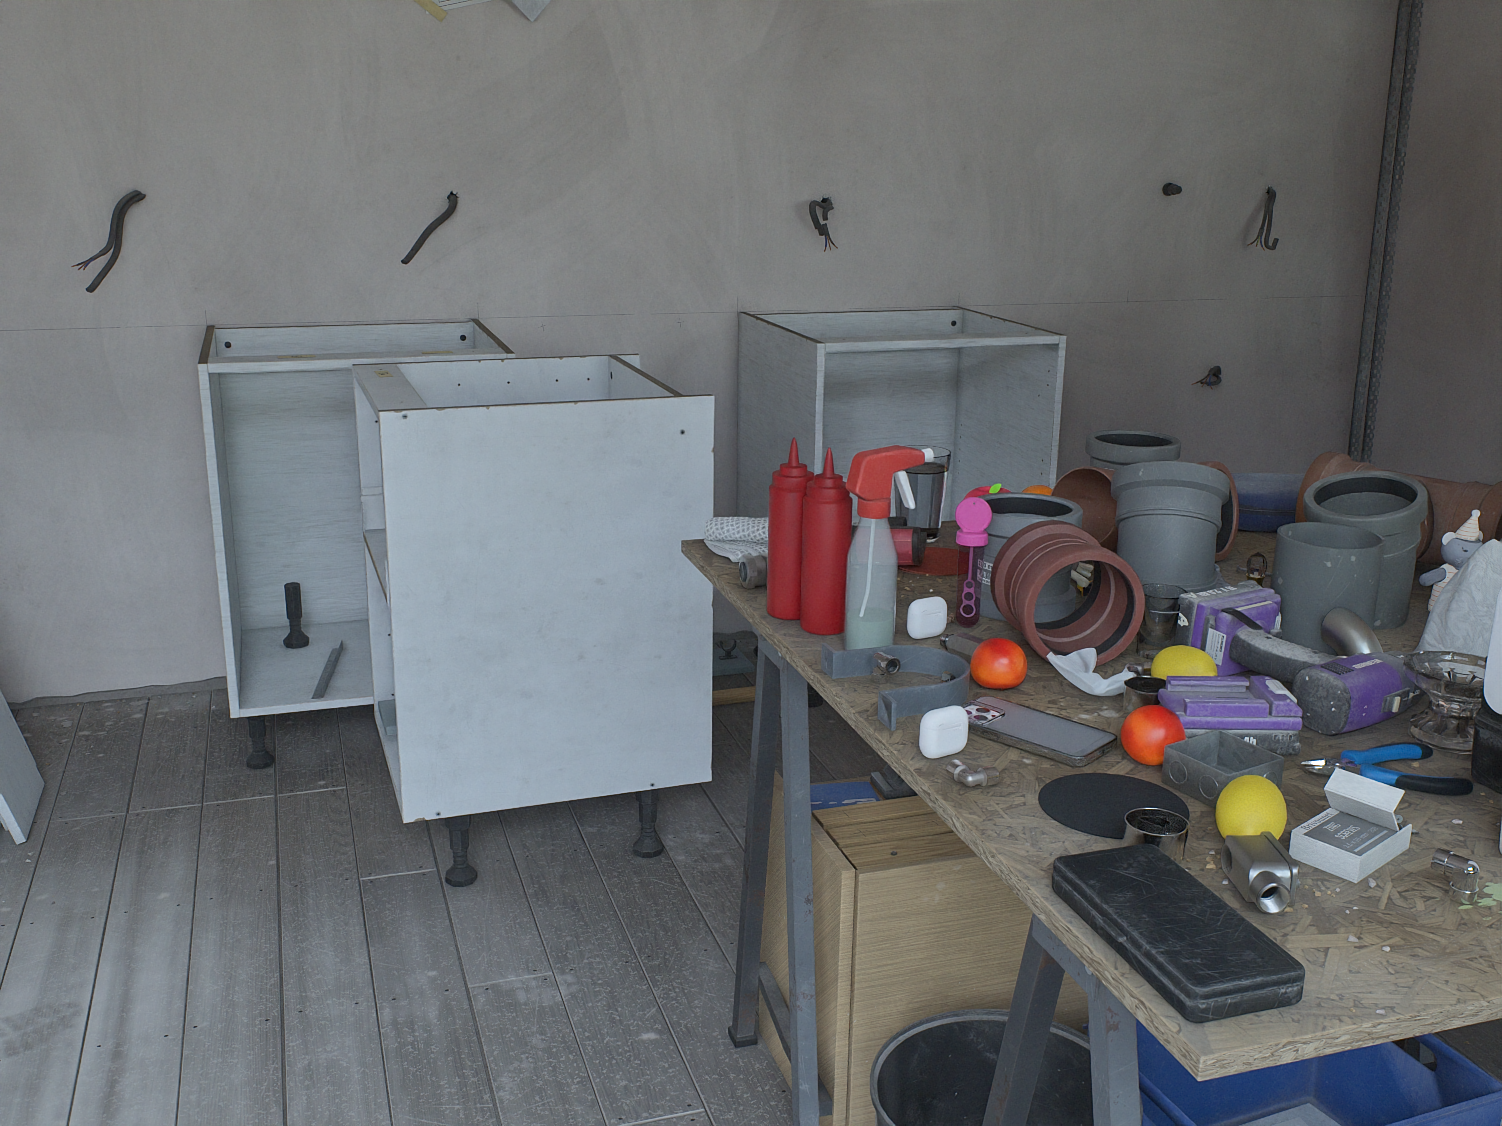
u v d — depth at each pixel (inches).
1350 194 160.98
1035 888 43.45
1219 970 37.39
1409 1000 38.08
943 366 149.14
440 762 99.25
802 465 65.67
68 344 125.80
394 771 105.83
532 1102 80.61
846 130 141.59
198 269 127.31
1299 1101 81.18
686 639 102.83
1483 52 148.07
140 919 98.47
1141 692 55.77
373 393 97.69
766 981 83.05
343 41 125.85
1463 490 72.35
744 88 137.47
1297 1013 37.45
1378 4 155.56
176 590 134.22
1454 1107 67.69
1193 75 151.24
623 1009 89.19
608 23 132.12
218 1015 88.02
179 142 124.12
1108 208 152.45
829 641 64.06
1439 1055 72.66
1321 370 166.23
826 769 123.22
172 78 122.63
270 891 102.22
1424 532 71.73
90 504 129.90
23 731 128.29
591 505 97.81
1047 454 133.48
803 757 70.77
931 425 150.56
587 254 137.25
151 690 136.52
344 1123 78.71
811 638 64.40
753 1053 85.11
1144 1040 75.55
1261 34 152.33
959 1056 71.32
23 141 120.57
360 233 130.58
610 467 97.52
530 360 112.96
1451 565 67.79
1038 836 46.64
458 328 132.78
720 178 139.12
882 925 72.34
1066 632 64.27
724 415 145.80
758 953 82.93
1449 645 61.74
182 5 121.38
